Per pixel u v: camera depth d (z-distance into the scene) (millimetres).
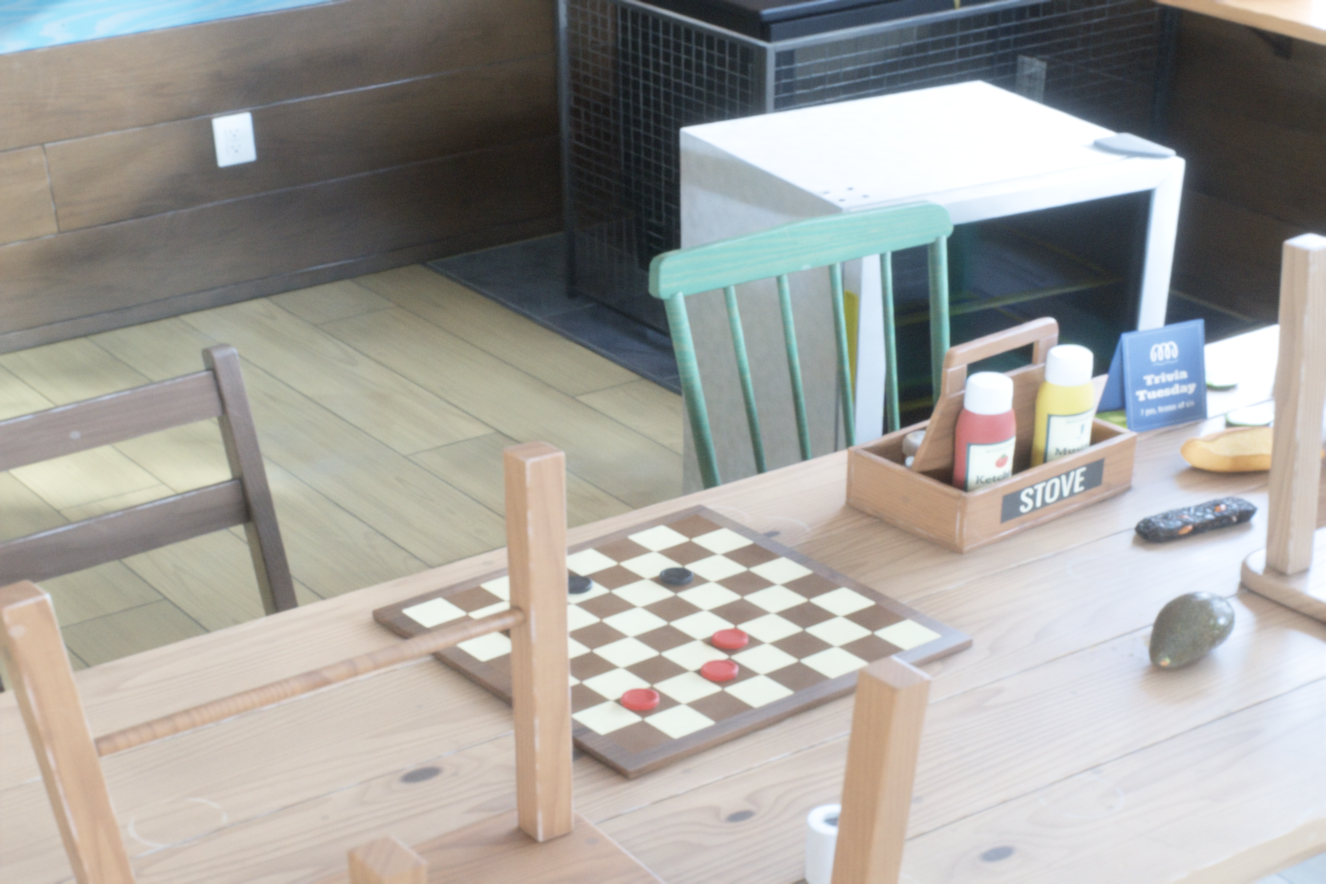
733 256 2894
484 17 4749
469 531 3861
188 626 3589
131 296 4635
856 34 4038
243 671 2227
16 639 1566
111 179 4485
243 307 4751
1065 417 2455
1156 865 1933
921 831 1980
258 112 4582
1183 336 2664
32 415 2503
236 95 4538
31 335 4558
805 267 2950
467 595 2333
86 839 1671
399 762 2084
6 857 1961
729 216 3370
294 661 2243
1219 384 2781
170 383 2580
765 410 3463
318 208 4764
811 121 3437
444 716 2152
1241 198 4540
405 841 1975
